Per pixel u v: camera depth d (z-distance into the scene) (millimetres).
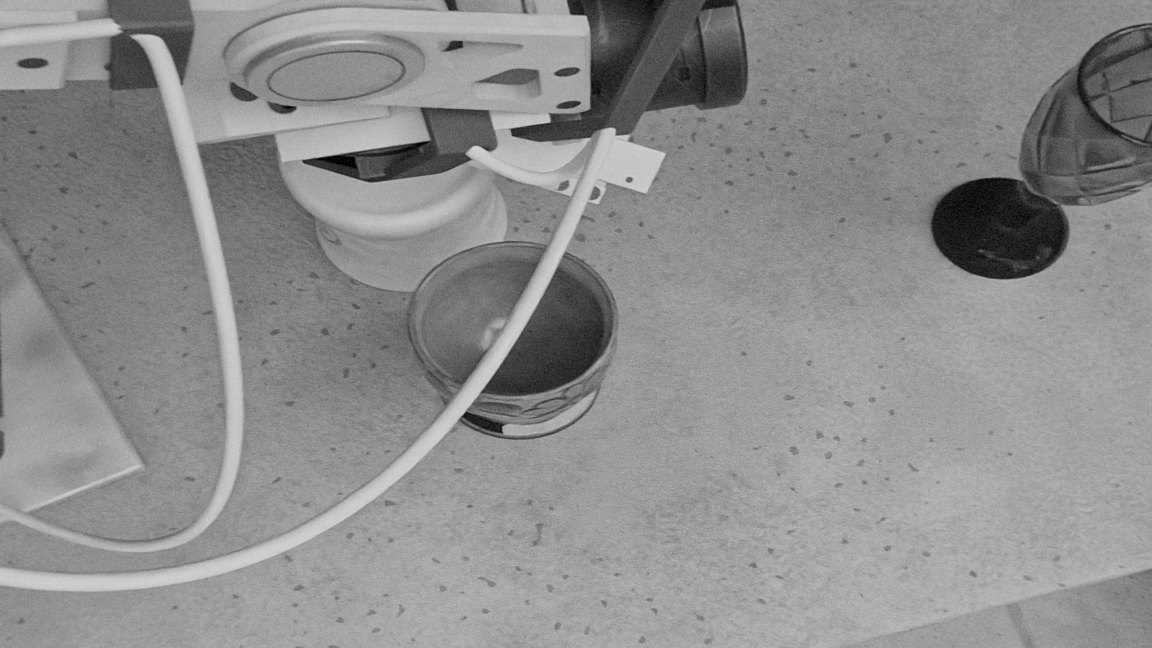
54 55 337
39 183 745
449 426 355
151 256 735
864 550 698
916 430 714
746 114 758
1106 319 730
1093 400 719
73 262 734
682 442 712
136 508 702
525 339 662
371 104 394
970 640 1466
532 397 575
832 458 710
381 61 359
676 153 752
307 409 715
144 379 718
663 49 418
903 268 736
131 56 343
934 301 732
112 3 326
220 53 361
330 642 686
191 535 446
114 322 726
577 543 699
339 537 699
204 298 730
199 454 709
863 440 713
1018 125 757
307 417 714
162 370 720
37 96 758
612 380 720
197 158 349
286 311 728
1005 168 751
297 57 349
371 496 337
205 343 723
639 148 579
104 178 746
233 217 741
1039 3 776
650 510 703
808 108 759
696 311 729
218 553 696
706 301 731
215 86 407
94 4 328
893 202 745
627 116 424
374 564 695
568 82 400
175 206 742
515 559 696
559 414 706
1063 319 729
